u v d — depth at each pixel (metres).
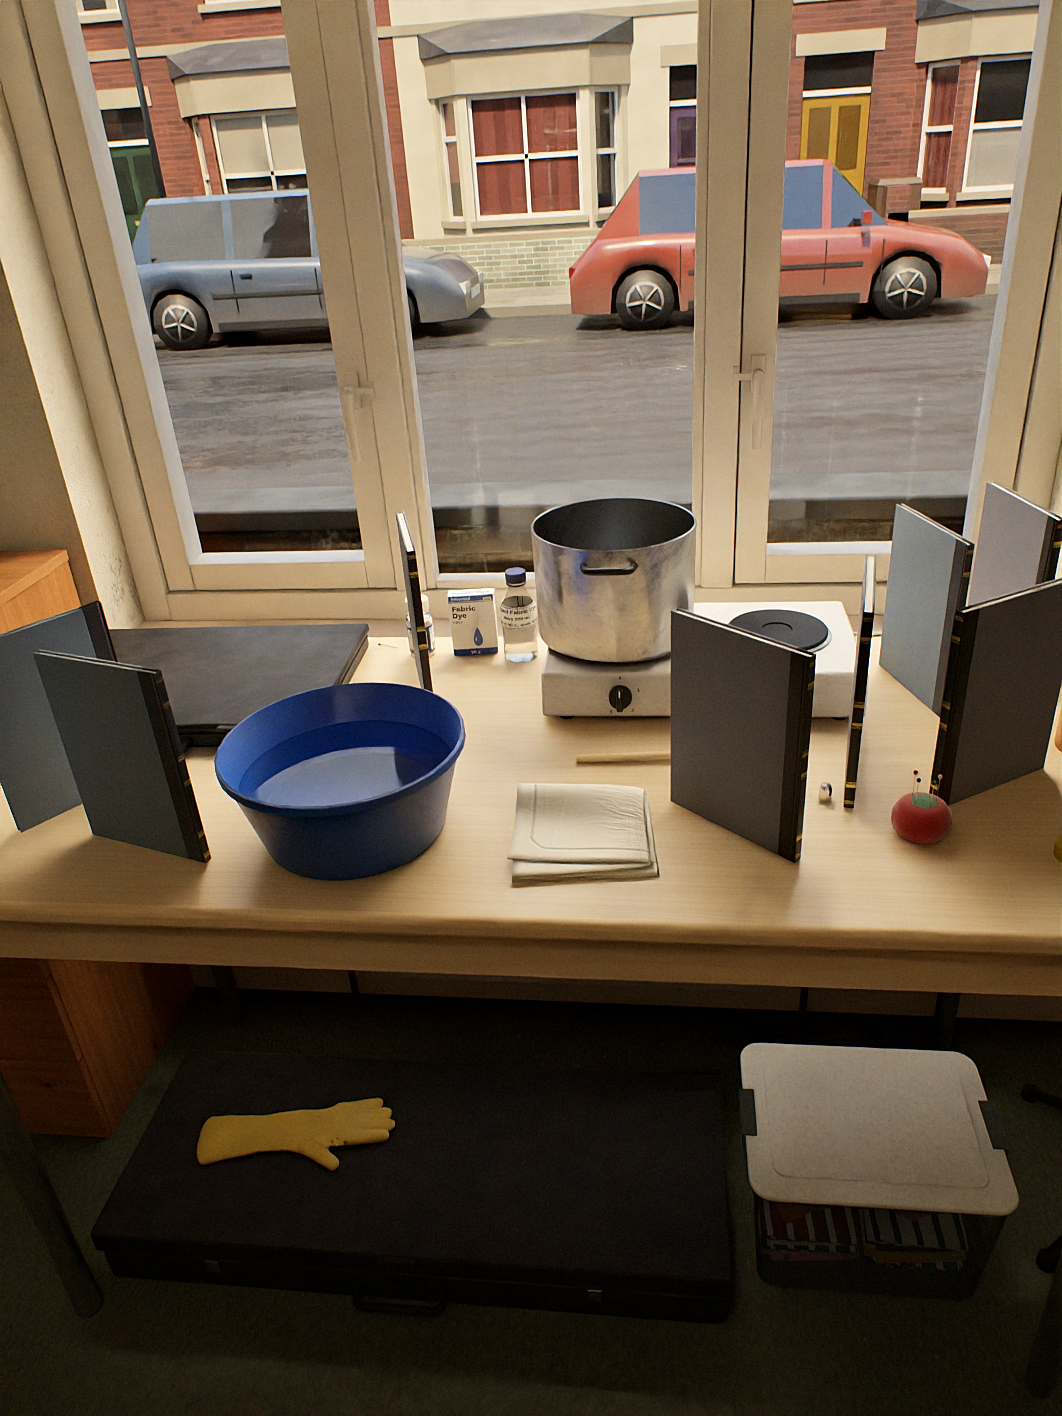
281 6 1.522
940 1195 1.487
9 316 1.650
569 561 1.398
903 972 1.135
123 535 1.961
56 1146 1.964
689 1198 1.657
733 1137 1.892
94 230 1.707
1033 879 1.114
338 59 1.536
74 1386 1.569
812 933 1.067
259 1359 1.589
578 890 1.143
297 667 1.607
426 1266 1.604
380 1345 1.597
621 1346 1.574
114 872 1.225
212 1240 1.641
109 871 1.227
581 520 1.584
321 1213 1.672
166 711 1.131
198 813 1.204
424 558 1.926
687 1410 1.489
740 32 1.463
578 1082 1.876
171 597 2.014
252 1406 1.529
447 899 1.143
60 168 1.667
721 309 1.644
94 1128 1.958
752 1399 1.497
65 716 1.206
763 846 1.191
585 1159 1.732
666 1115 1.801
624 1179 1.694
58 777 1.328
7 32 1.569
